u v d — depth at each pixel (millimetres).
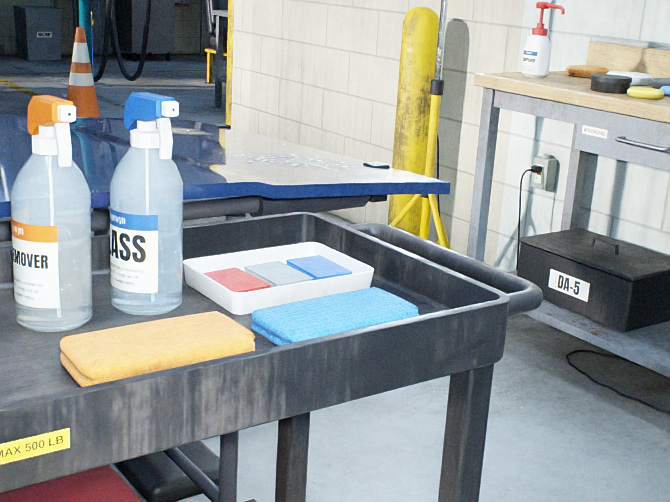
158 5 10795
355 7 4477
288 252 1374
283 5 4970
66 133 1036
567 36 3480
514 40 3691
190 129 2226
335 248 1430
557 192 3607
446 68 4021
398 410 2753
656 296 2936
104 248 1297
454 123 4022
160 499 2037
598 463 2522
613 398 2915
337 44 4628
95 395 849
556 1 3502
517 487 2382
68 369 983
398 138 3967
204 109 7825
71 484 2058
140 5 10675
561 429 2697
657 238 3270
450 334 1092
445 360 1099
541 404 2845
